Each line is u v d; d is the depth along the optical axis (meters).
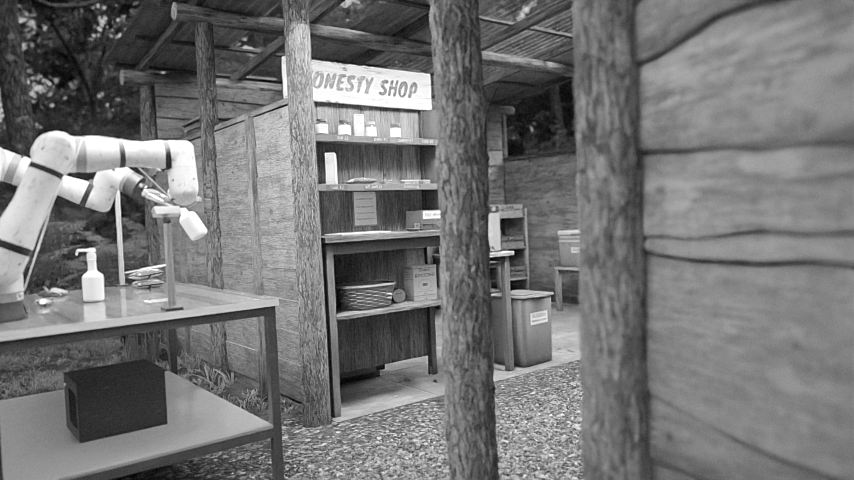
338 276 3.659
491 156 7.449
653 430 1.407
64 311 2.354
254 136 3.623
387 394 3.633
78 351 5.310
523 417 3.133
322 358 3.147
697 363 1.264
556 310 6.384
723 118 1.164
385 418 3.212
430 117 3.928
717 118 1.178
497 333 4.257
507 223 7.592
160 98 5.243
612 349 1.391
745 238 1.136
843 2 0.943
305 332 3.125
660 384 1.369
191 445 2.260
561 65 6.135
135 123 21.625
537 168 7.160
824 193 0.981
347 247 3.294
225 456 2.781
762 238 1.101
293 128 3.106
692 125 1.240
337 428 3.094
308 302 3.119
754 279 1.129
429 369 4.055
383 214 3.846
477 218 2.007
